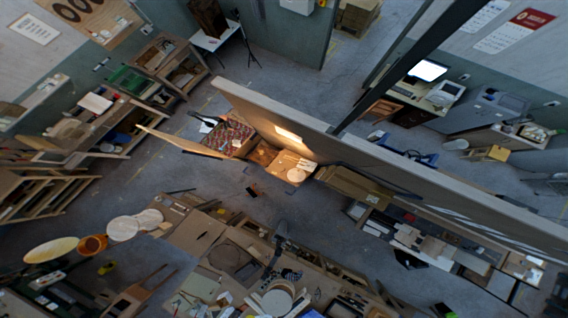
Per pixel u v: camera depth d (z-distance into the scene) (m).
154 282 2.506
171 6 2.298
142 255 2.575
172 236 1.956
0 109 1.665
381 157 0.836
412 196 1.397
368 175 1.454
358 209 2.499
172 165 2.831
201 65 2.958
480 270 1.566
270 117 1.054
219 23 2.700
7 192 1.950
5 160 1.947
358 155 0.980
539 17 1.324
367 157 0.936
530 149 2.325
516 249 1.696
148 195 2.740
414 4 3.446
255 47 3.257
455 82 2.163
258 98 0.895
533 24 1.374
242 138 2.092
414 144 2.899
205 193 2.746
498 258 1.838
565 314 2.431
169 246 2.598
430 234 1.883
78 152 2.159
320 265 2.195
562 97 1.783
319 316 1.743
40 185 2.169
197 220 1.989
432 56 1.981
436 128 2.823
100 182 2.778
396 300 2.272
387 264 2.552
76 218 2.674
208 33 2.652
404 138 2.919
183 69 2.923
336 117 2.991
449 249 1.618
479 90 2.023
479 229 1.546
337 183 1.442
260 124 1.440
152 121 2.757
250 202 2.720
